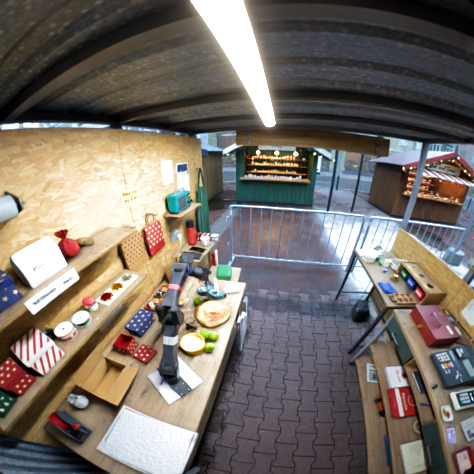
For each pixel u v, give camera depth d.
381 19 0.121
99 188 0.774
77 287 0.693
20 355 0.336
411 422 0.531
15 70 0.185
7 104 0.290
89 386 0.558
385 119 0.887
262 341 1.746
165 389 0.649
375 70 0.340
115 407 0.530
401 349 0.803
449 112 0.453
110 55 0.234
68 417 0.411
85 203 0.711
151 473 0.285
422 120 0.697
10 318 0.293
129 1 0.124
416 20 0.093
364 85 0.479
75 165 0.622
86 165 0.675
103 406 0.521
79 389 0.567
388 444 0.534
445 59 0.172
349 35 0.215
